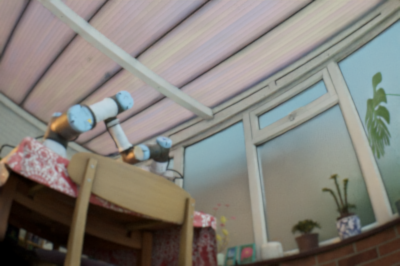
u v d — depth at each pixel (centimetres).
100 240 110.9
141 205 67.6
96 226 85.1
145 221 92.6
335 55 219.1
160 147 102.8
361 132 161.1
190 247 68.9
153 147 99.8
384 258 84.0
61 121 78.3
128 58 231.3
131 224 95.5
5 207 59.5
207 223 88.5
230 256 142.0
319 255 107.2
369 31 209.3
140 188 71.3
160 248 95.1
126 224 97.1
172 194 78.7
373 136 135.4
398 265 76.0
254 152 209.3
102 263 49.0
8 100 281.4
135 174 73.6
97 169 68.3
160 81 245.7
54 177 60.0
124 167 73.1
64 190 59.6
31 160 58.0
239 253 139.4
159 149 101.5
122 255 102.0
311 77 222.7
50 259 44.2
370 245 94.7
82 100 273.6
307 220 132.0
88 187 61.1
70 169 64.9
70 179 64.0
